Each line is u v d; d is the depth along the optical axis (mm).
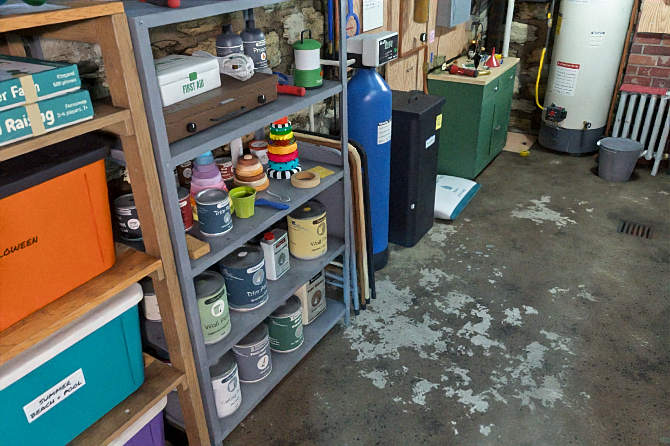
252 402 2056
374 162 2714
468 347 2466
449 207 3499
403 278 2962
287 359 2256
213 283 1803
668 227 3372
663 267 2988
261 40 2070
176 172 1906
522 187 3937
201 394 1801
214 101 1594
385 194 2847
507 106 4238
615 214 3539
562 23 4082
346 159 2205
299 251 2266
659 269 2972
